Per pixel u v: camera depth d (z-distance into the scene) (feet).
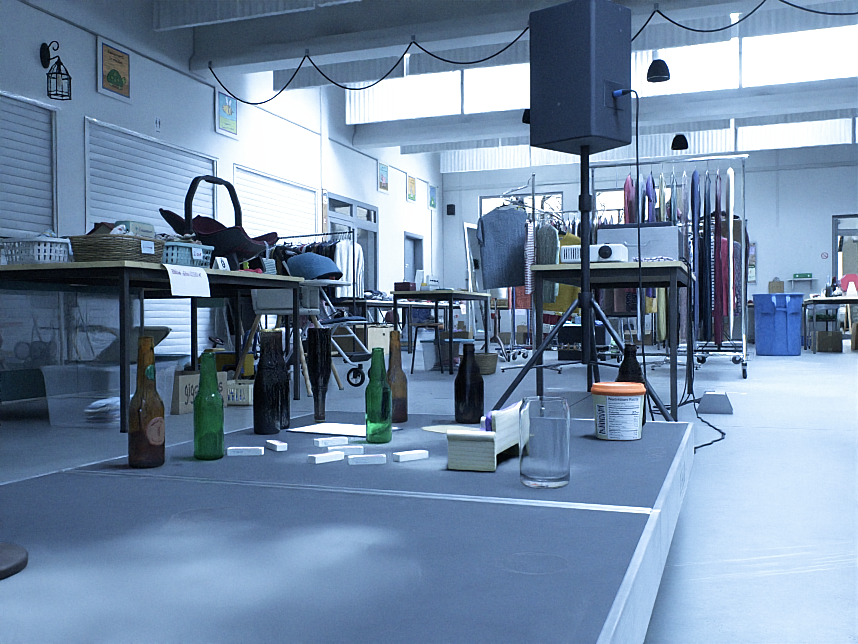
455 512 3.644
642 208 23.056
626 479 4.372
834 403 15.437
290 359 20.692
